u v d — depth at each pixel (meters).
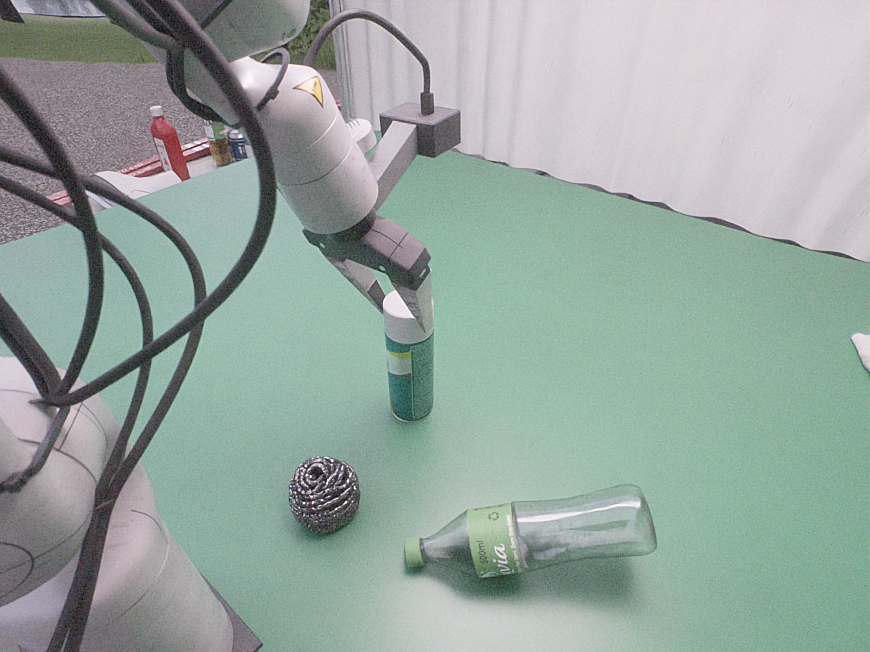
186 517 0.576
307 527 0.547
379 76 1.523
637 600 0.499
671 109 1.058
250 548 0.547
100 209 1.543
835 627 0.485
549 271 0.965
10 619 0.286
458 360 0.774
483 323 0.844
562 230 1.090
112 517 0.313
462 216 1.149
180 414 0.698
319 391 0.727
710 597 0.500
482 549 0.480
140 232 1.112
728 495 0.587
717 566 0.523
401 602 0.502
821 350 0.780
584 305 0.879
